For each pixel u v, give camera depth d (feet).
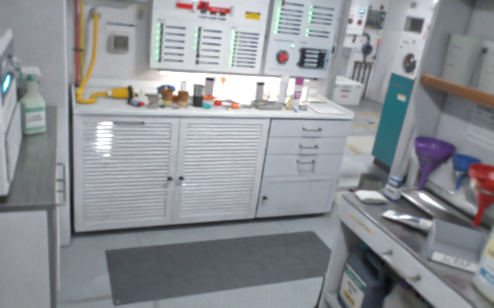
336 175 11.037
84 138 8.411
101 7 9.229
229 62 10.233
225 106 9.655
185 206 9.806
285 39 10.518
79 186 8.732
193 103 9.333
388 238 4.686
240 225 10.596
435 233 4.593
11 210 4.531
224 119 9.315
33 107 6.215
